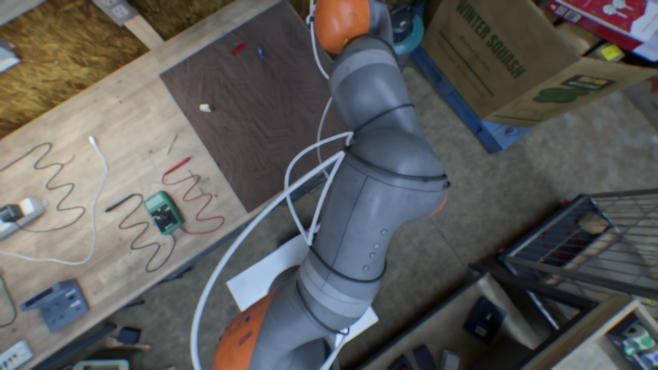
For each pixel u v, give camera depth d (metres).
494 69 1.366
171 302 1.640
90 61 0.855
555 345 0.820
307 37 0.914
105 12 0.710
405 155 0.288
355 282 0.341
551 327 1.439
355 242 0.318
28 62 0.755
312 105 0.878
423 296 1.648
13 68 0.745
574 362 0.804
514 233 1.705
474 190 1.745
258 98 0.881
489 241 1.698
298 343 0.378
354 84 0.395
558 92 1.243
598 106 1.831
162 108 0.877
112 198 0.833
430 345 1.385
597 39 1.124
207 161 0.851
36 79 0.805
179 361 1.592
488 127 1.660
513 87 1.331
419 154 0.296
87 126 0.867
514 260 1.384
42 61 0.774
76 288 0.782
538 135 1.800
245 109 0.876
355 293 0.350
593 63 1.026
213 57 0.902
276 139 0.861
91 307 0.787
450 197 1.738
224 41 0.911
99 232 0.818
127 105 0.878
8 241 0.814
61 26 0.729
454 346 1.385
